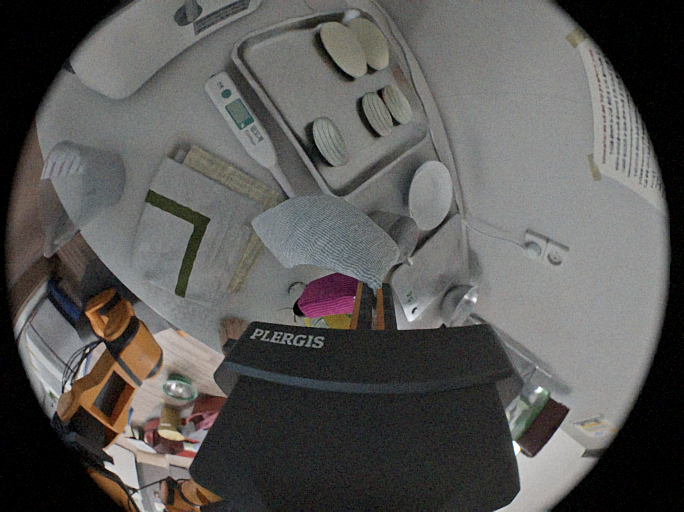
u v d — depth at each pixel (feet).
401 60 0.769
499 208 1.190
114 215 0.481
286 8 0.428
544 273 1.066
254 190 0.747
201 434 3.093
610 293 0.442
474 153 1.076
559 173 0.597
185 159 0.560
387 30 0.649
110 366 0.714
